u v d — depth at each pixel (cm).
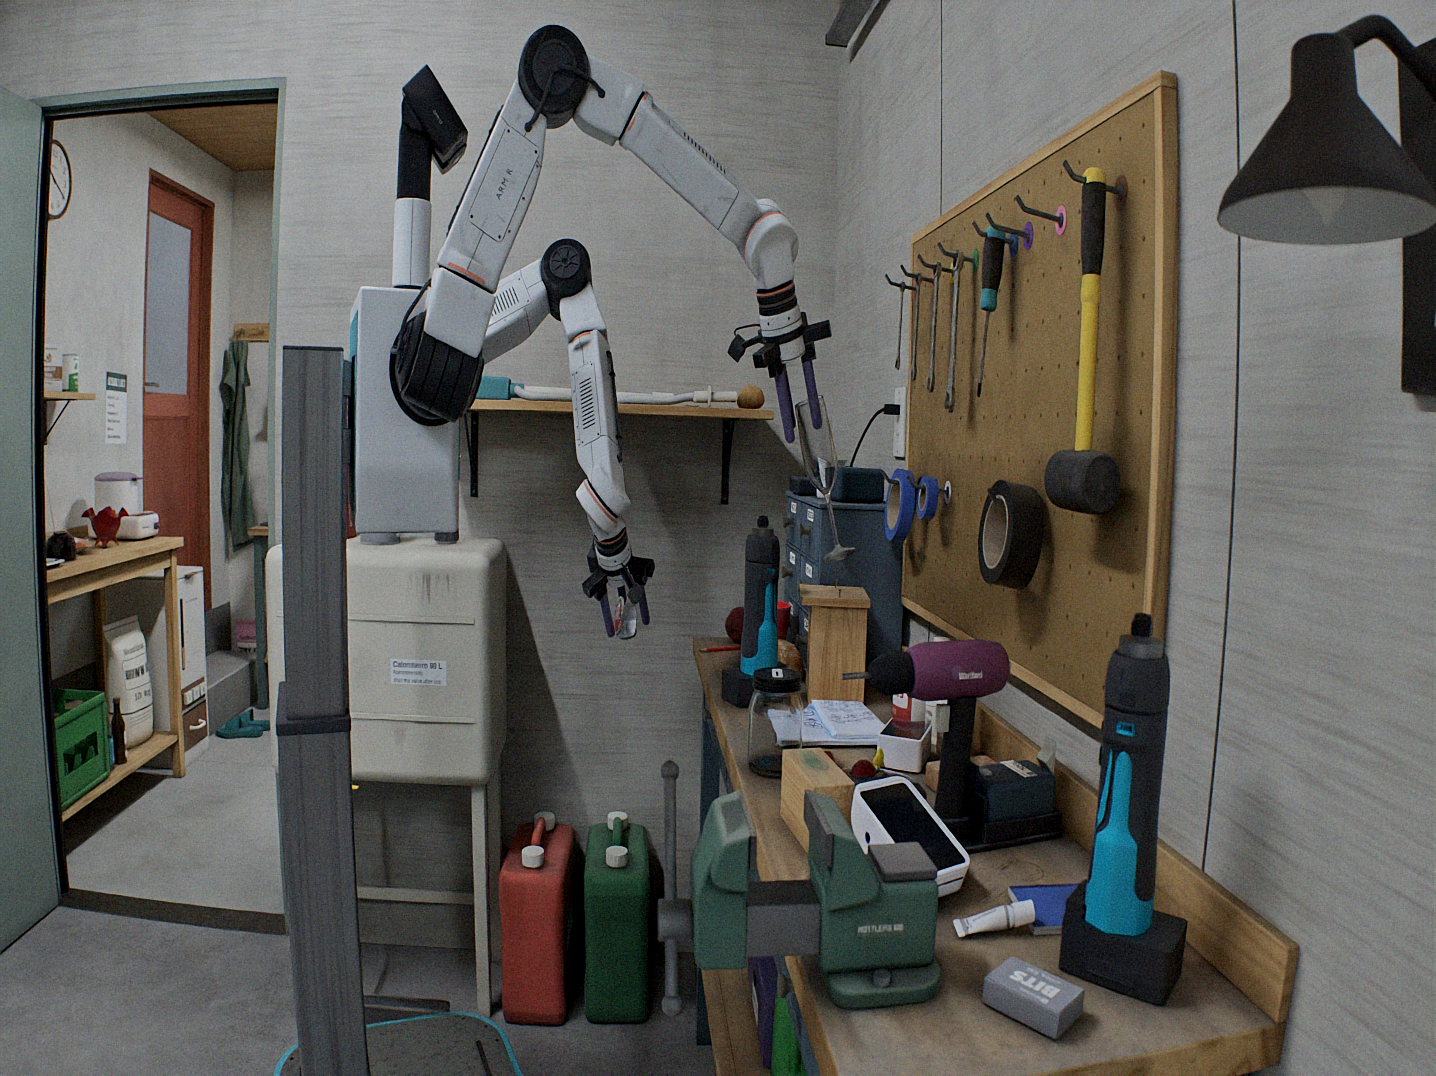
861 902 75.7
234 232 489.5
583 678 258.6
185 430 455.1
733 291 255.6
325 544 131.8
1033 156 121.7
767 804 120.6
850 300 240.5
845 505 181.7
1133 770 75.6
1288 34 70.3
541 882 223.9
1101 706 102.7
